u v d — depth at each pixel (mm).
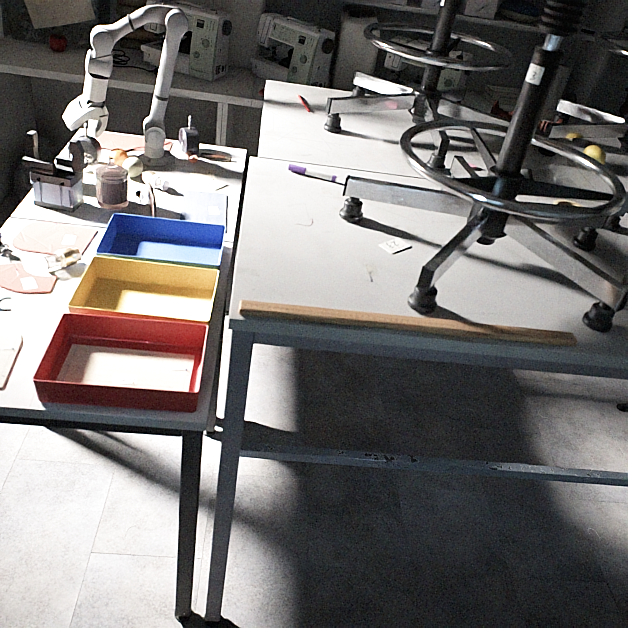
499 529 1993
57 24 2910
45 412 1150
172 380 1247
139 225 1677
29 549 1702
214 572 1465
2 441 1980
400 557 1856
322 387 2411
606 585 1885
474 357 1105
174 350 1330
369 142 1808
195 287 1526
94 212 1759
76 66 2803
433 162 1685
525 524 2024
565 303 1228
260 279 1134
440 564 1857
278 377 2420
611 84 3505
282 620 1649
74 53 2958
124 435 2074
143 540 1775
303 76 2875
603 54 3147
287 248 1239
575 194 1211
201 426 1185
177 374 1263
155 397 1161
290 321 1043
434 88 1850
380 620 1689
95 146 1967
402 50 1638
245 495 1952
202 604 1651
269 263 1183
